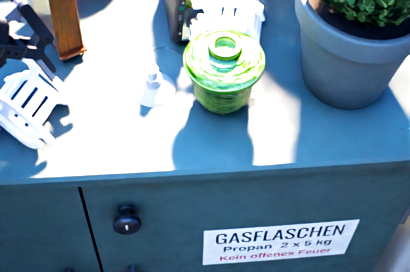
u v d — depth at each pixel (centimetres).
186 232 79.6
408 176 73.6
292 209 77.3
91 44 77.5
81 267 85.4
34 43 62.4
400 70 76.1
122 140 69.1
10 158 67.3
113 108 71.6
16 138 68.9
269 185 72.3
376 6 56.7
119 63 75.7
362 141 69.7
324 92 70.9
